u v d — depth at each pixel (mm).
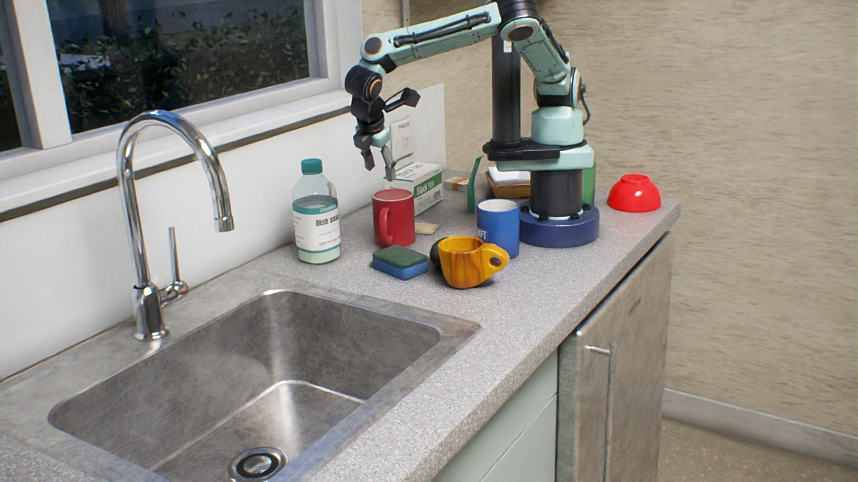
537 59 1329
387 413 1005
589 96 2375
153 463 1193
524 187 1785
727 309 2348
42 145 1194
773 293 2262
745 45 2103
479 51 2150
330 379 1374
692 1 2140
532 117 1502
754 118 2146
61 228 1164
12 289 1114
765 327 2304
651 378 1766
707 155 2243
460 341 1169
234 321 1309
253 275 1435
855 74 1988
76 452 947
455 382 1069
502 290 1341
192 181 1361
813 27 2005
